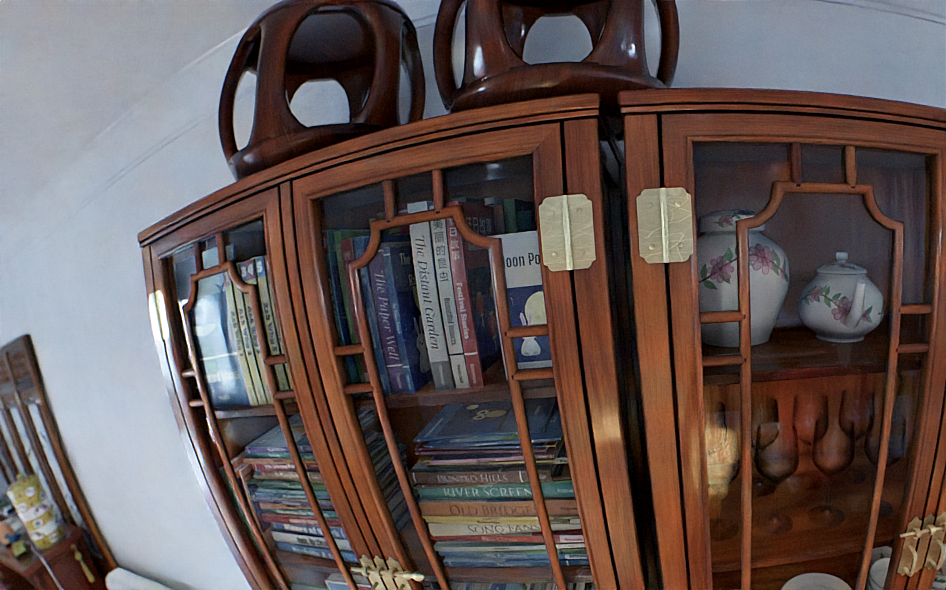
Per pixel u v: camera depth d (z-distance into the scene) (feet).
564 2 2.066
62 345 1.993
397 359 1.788
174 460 2.798
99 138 1.318
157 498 2.879
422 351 1.914
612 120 2.267
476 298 1.831
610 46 1.448
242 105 2.030
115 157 1.619
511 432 2.028
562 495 2.106
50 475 2.232
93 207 1.736
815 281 2.342
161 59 1.183
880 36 2.547
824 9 2.459
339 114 2.273
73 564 2.165
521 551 2.180
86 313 2.040
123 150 1.635
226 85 1.157
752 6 2.422
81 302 1.977
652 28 2.416
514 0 1.919
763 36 2.500
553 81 1.446
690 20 2.422
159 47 1.065
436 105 2.392
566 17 2.322
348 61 1.939
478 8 1.240
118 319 2.216
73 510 2.507
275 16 1.037
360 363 1.766
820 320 2.275
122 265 2.077
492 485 2.030
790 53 2.553
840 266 2.267
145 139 1.722
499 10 1.278
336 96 2.222
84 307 2.010
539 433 2.038
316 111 2.223
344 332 1.708
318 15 1.312
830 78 2.629
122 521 2.868
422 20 2.139
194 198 2.156
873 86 2.666
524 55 2.373
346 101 2.252
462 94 1.480
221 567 3.258
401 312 1.729
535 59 2.393
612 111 1.693
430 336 1.773
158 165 1.924
